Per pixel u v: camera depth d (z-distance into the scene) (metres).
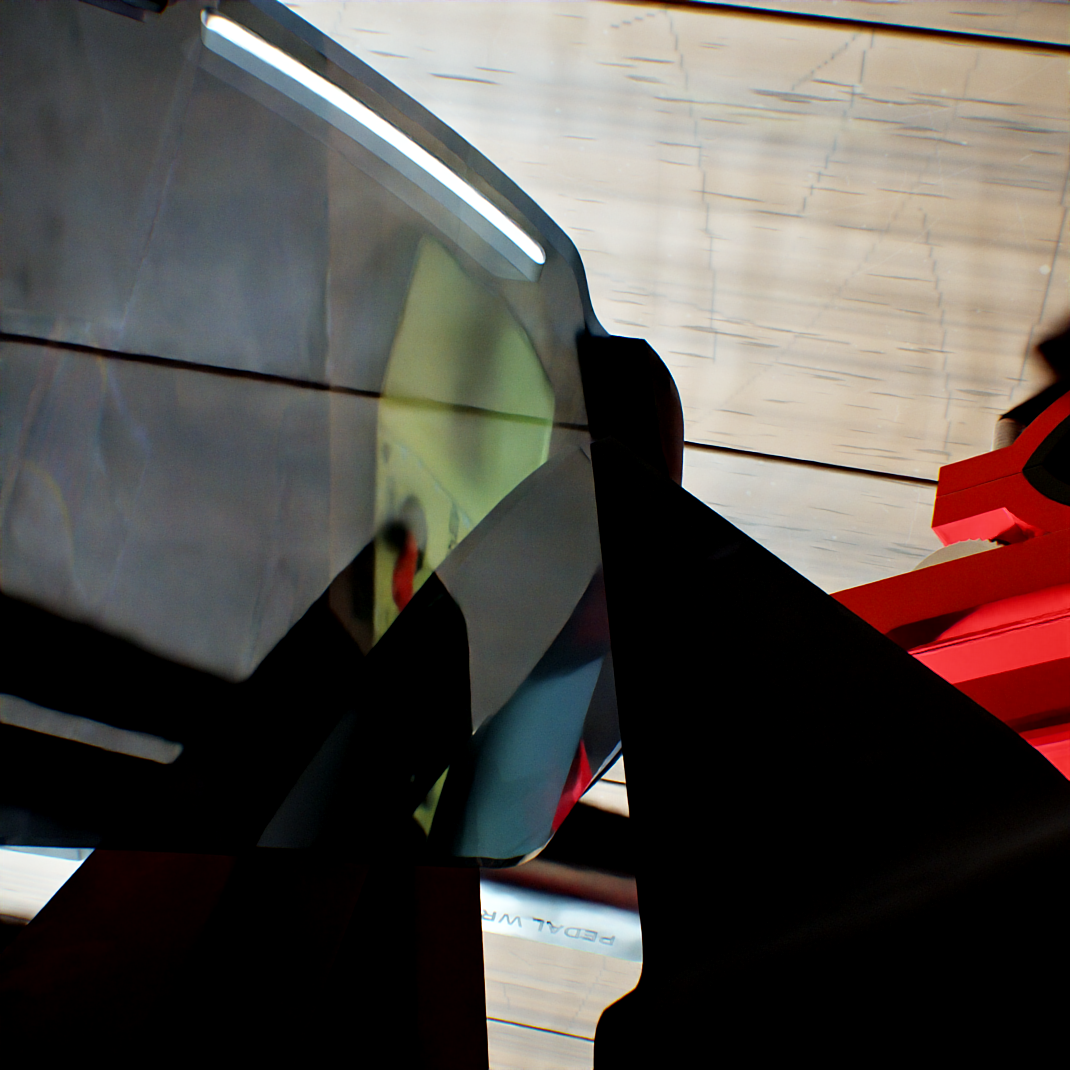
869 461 0.317
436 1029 0.116
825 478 0.323
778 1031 0.062
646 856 0.085
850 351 0.301
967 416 0.305
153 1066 0.089
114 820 0.096
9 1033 0.096
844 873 0.078
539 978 0.470
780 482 0.326
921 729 0.084
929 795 0.080
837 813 0.081
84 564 0.100
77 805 0.095
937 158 0.271
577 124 0.282
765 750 0.088
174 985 0.094
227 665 0.102
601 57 0.272
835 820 0.081
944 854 0.075
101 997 0.096
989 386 0.300
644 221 0.292
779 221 0.286
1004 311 0.288
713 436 0.322
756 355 0.306
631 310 0.306
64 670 0.097
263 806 0.101
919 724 0.084
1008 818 0.076
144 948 0.098
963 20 0.255
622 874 0.413
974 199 0.275
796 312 0.298
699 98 0.274
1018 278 0.283
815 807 0.083
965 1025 0.060
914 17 0.256
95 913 0.103
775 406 0.313
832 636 0.094
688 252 0.294
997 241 0.279
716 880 0.081
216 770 0.100
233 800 0.100
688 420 0.320
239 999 0.098
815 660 0.093
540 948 0.460
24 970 0.101
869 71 0.264
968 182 0.273
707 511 0.112
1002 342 0.293
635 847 0.086
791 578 0.100
